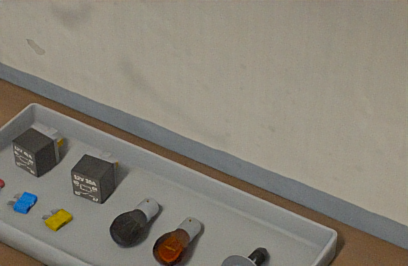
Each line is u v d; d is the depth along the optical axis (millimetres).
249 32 752
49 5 860
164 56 818
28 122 885
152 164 837
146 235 790
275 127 794
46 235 790
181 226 774
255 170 836
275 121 791
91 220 803
